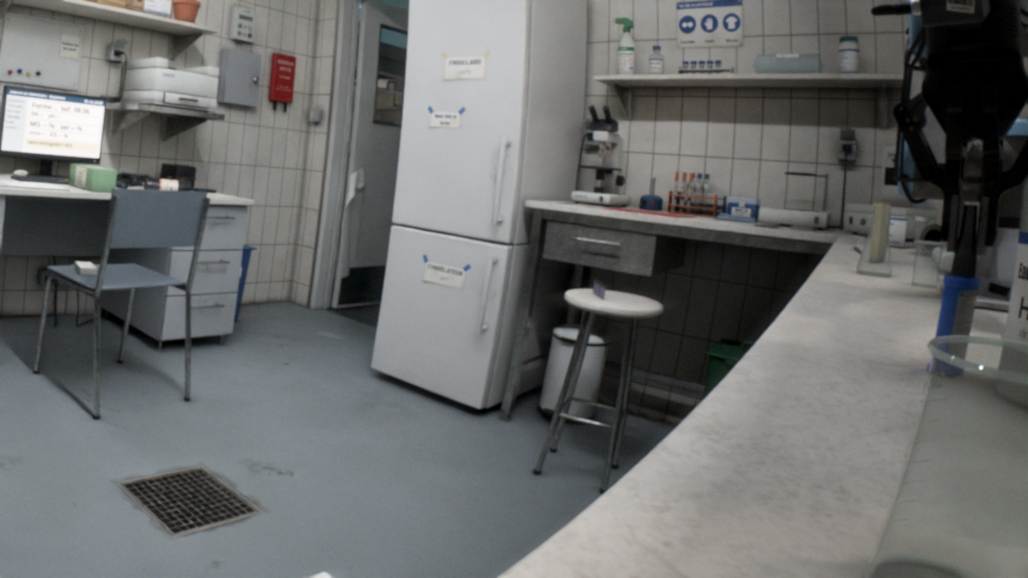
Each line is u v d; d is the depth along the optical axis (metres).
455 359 2.396
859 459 0.145
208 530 1.499
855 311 0.383
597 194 2.242
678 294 2.129
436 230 2.579
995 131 0.185
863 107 1.522
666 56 2.286
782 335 0.335
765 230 1.472
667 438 0.202
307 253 4.132
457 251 2.471
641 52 2.391
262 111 4.058
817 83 1.629
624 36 2.358
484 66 2.448
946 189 0.220
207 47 3.842
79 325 3.262
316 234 4.082
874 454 0.144
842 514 0.116
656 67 2.212
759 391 0.237
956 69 0.217
